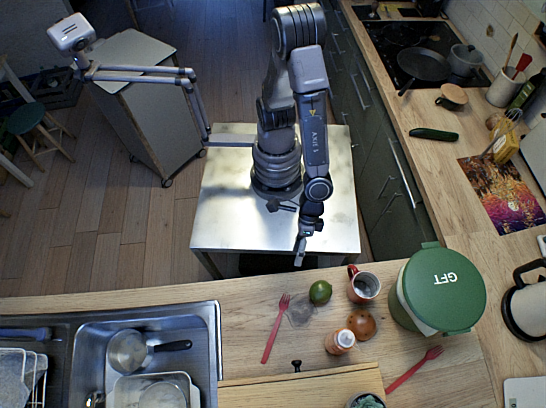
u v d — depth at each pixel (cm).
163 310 87.2
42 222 205.4
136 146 193.2
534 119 116.7
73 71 259.2
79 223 204.7
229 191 112.0
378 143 153.9
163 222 204.1
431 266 71.6
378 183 160.1
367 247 193.4
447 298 67.7
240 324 85.4
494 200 103.3
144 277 186.0
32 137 246.0
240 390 62.8
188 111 190.3
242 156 119.7
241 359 81.0
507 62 114.4
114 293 89.9
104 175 223.9
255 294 89.4
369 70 153.1
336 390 62.5
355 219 105.7
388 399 75.4
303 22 44.4
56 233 201.1
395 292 79.9
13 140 235.4
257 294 89.4
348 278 91.3
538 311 72.3
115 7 350.4
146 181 220.4
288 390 62.7
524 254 93.4
